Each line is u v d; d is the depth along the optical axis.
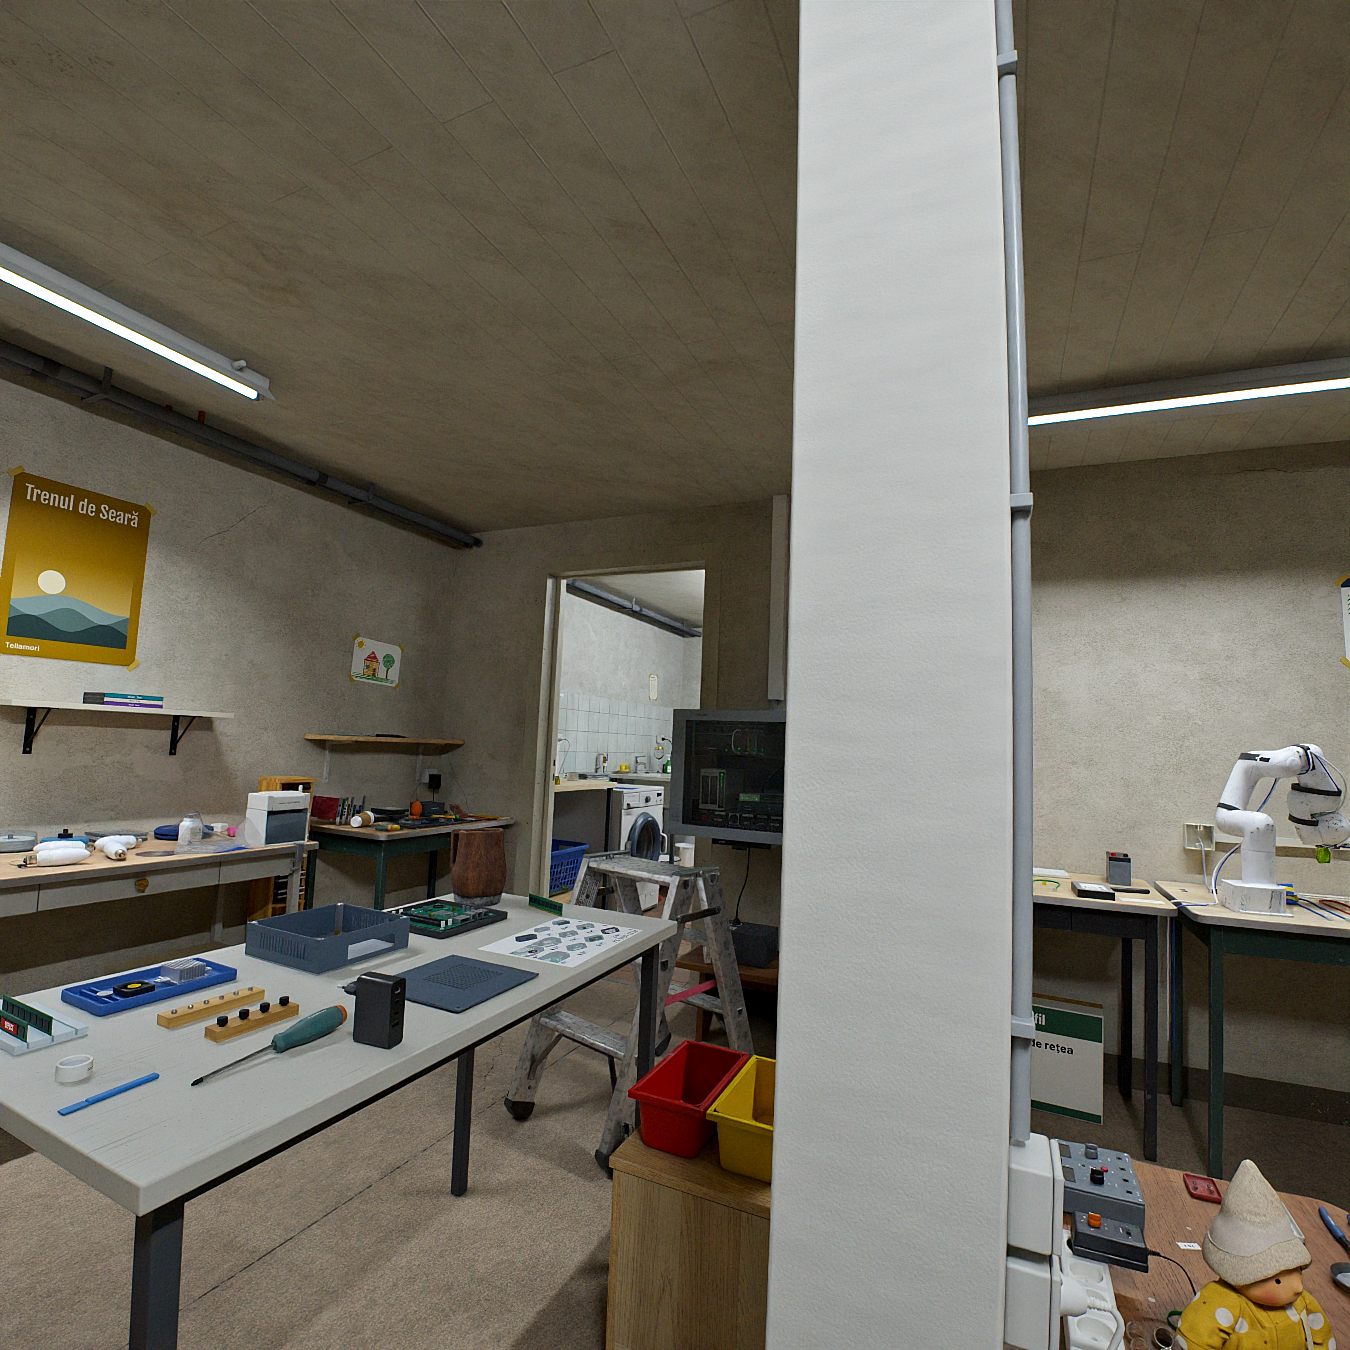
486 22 1.090
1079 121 1.215
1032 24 1.050
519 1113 2.079
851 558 0.663
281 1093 0.757
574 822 4.618
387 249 1.640
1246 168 1.284
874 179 0.693
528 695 3.681
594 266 1.680
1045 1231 0.590
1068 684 2.636
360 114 1.268
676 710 2.822
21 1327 1.224
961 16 0.672
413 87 1.210
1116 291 1.669
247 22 1.092
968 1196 0.564
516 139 1.318
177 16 1.080
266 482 2.948
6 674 2.136
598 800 4.559
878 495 0.659
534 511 3.546
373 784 3.467
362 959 1.215
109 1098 0.719
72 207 1.509
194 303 1.868
